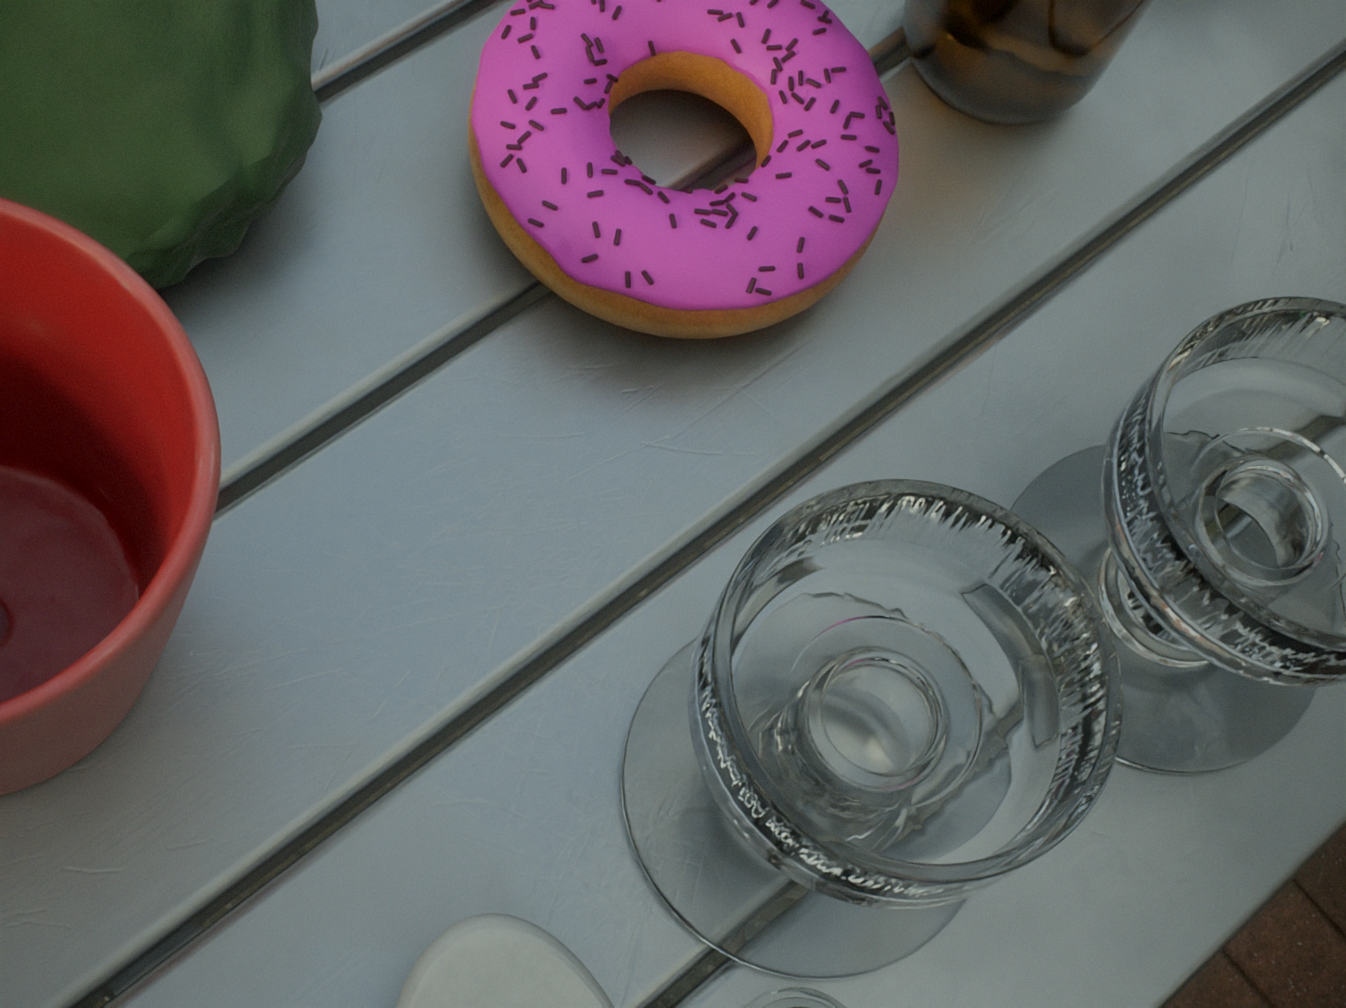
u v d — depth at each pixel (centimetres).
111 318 35.4
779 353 47.3
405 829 41.1
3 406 40.0
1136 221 140.0
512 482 44.7
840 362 47.5
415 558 43.5
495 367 45.7
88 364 37.3
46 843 39.7
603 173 44.3
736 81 47.4
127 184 41.9
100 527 41.6
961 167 50.5
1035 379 48.4
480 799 41.7
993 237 49.8
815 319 47.9
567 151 44.3
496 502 44.4
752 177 45.7
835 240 45.2
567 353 46.2
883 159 46.4
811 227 44.9
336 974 39.7
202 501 33.0
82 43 42.0
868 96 46.8
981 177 50.5
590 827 41.9
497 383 45.6
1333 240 51.8
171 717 41.1
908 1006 41.7
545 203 43.9
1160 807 44.5
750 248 44.4
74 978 38.8
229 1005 39.1
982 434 47.5
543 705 42.8
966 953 42.4
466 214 47.2
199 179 42.3
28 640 40.4
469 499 44.3
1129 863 43.9
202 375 34.0
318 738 41.5
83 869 39.6
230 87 43.1
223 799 40.7
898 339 48.1
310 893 40.3
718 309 44.5
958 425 47.5
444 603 43.2
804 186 45.3
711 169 49.3
